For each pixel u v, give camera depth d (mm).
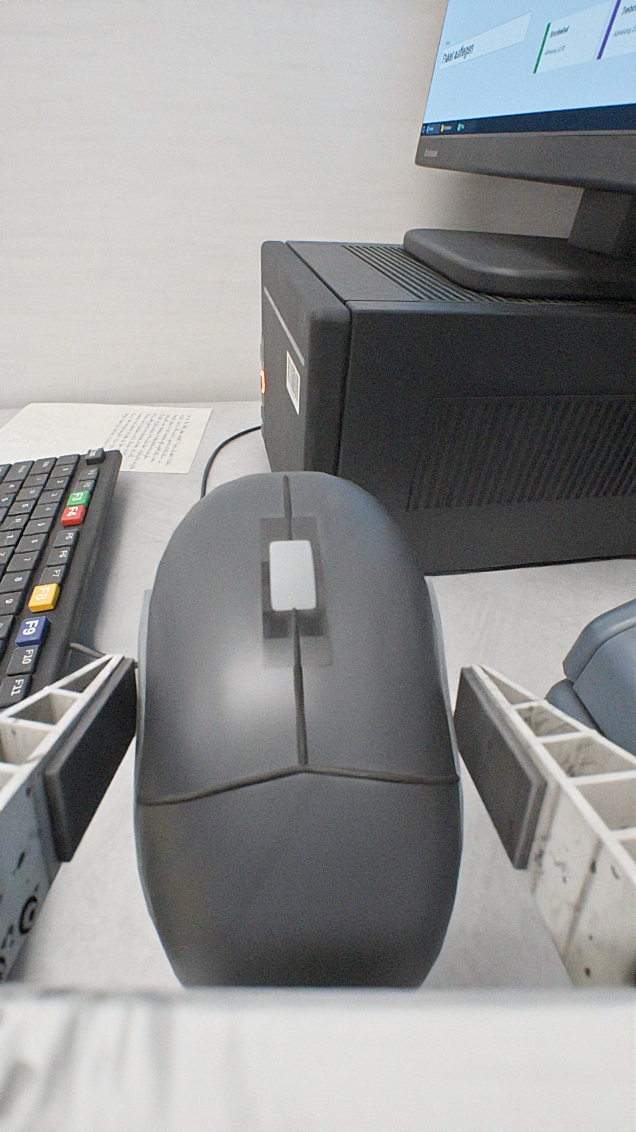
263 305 398
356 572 85
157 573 94
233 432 526
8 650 259
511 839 70
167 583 88
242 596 81
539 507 335
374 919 70
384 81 438
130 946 189
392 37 419
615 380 280
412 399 265
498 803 75
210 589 83
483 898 208
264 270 374
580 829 57
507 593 355
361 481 294
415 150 476
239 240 499
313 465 281
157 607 87
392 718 75
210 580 84
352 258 338
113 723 82
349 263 322
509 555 361
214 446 500
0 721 70
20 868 58
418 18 414
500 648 315
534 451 301
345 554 86
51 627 269
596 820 56
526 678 298
